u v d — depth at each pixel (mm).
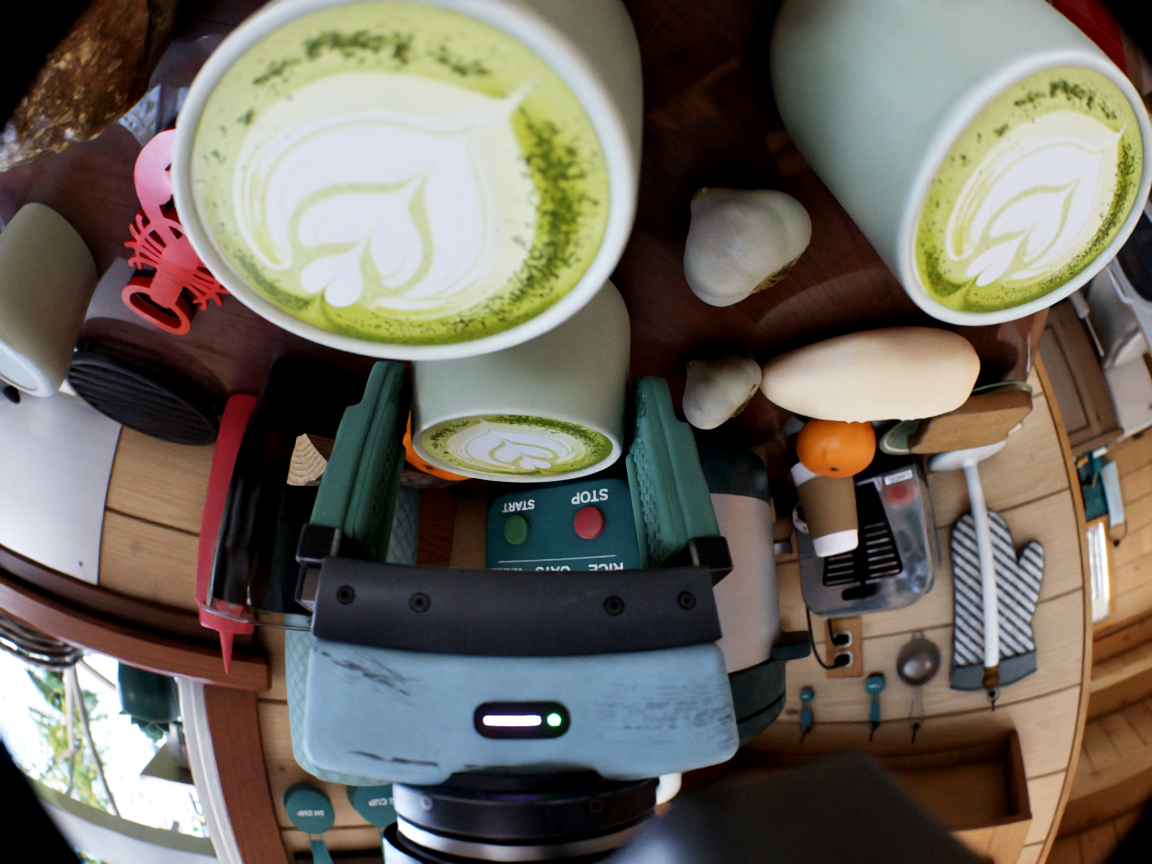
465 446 156
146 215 83
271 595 149
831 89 53
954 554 481
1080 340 1060
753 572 281
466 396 125
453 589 85
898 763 438
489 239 63
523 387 126
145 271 108
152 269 110
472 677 73
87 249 75
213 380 213
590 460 177
